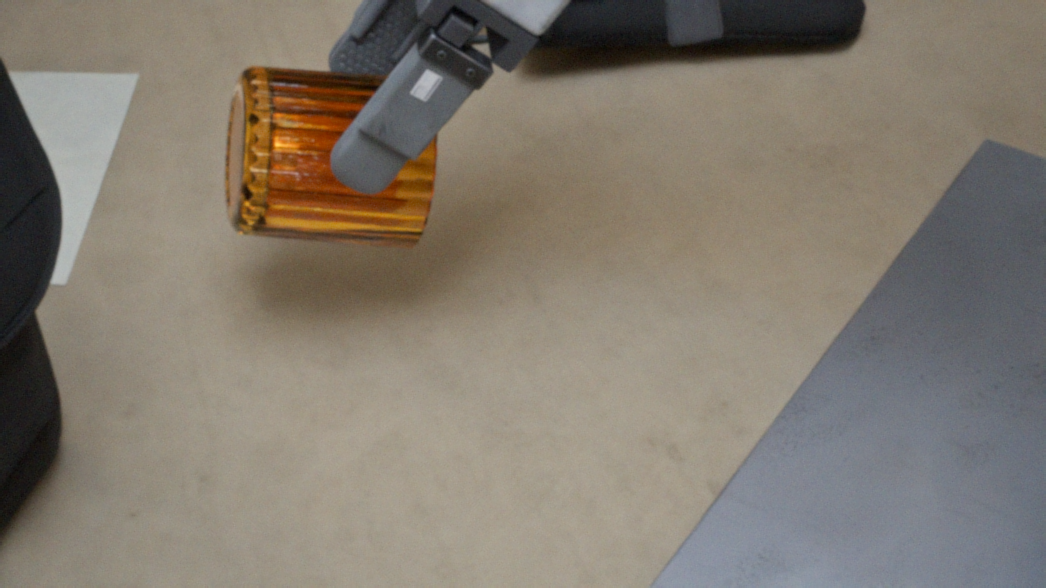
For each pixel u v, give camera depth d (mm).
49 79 978
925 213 895
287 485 741
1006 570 695
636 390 790
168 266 854
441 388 789
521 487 742
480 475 747
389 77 696
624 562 710
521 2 673
